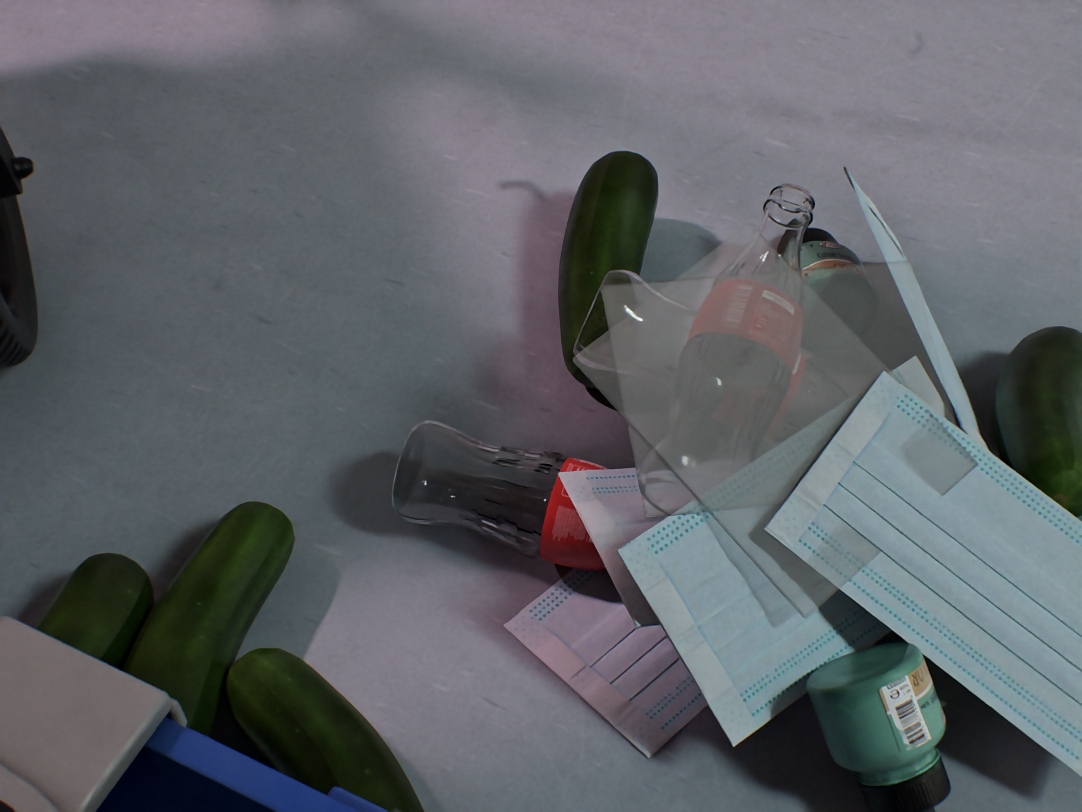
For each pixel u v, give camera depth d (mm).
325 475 808
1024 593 680
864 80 995
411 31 1043
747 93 991
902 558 677
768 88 993
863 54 1012
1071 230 904
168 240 923
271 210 937
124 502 802
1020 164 940
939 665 665
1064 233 902
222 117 993
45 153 977
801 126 969
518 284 891
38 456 823
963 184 931
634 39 1029
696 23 1038
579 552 737
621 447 814
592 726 712
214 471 813
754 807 684
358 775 650
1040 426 722
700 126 972
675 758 701
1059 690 668
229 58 1031
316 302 887
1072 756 658
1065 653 672
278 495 801
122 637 705
